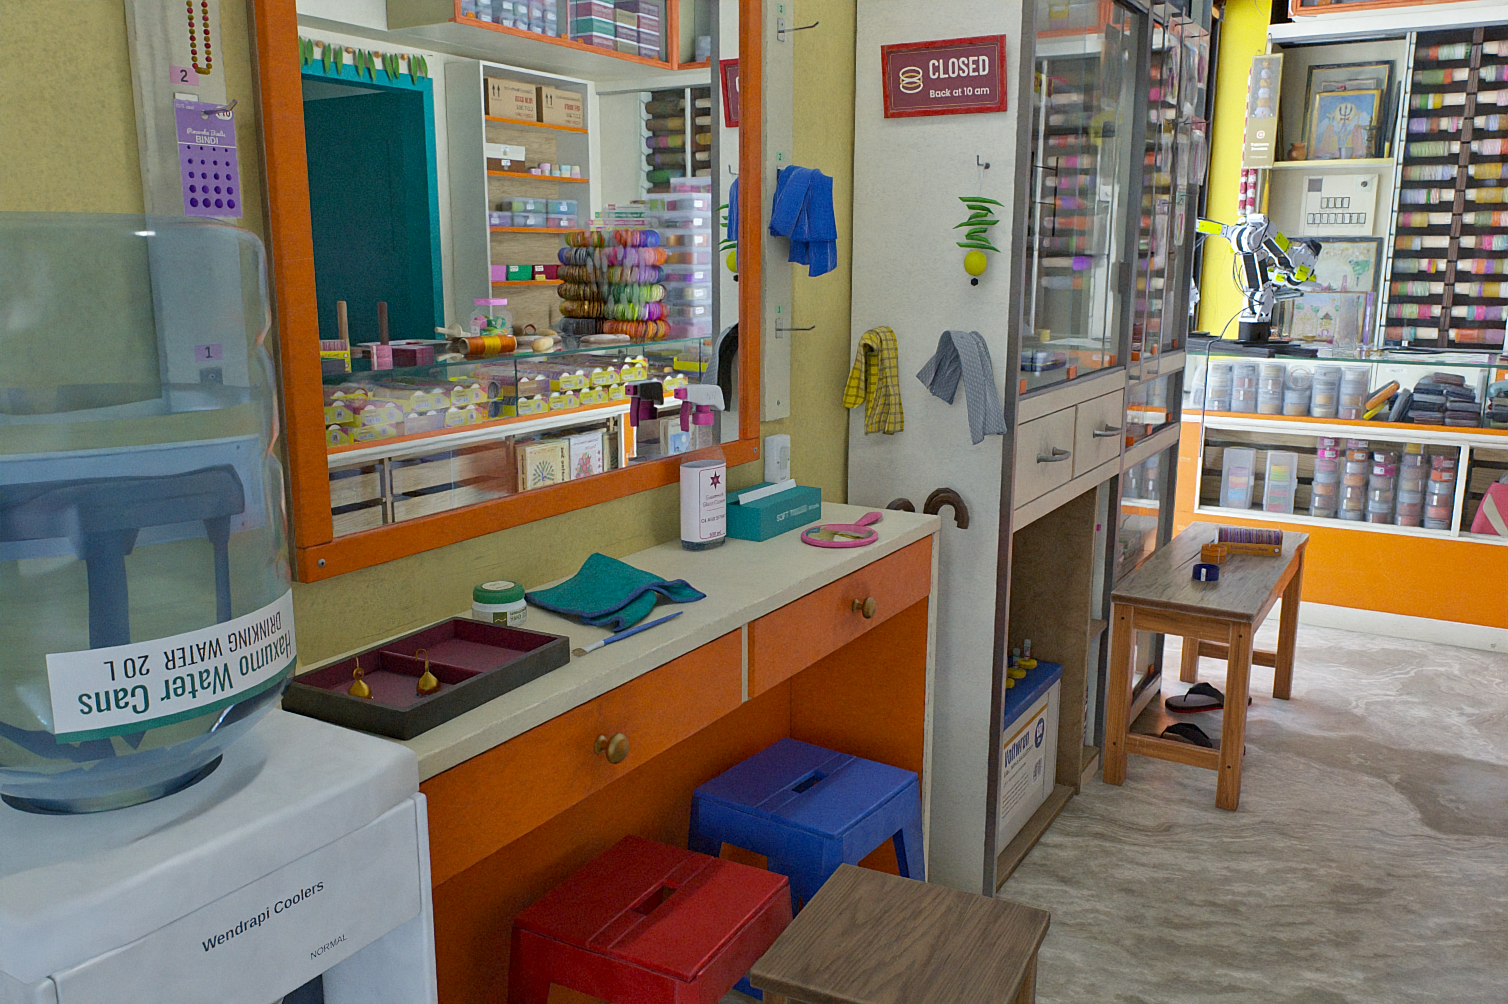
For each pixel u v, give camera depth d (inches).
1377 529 166.01
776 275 84.00
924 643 86.12
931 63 87.22
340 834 35.47
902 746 88.50
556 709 50.38
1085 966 89.60
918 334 92.21
